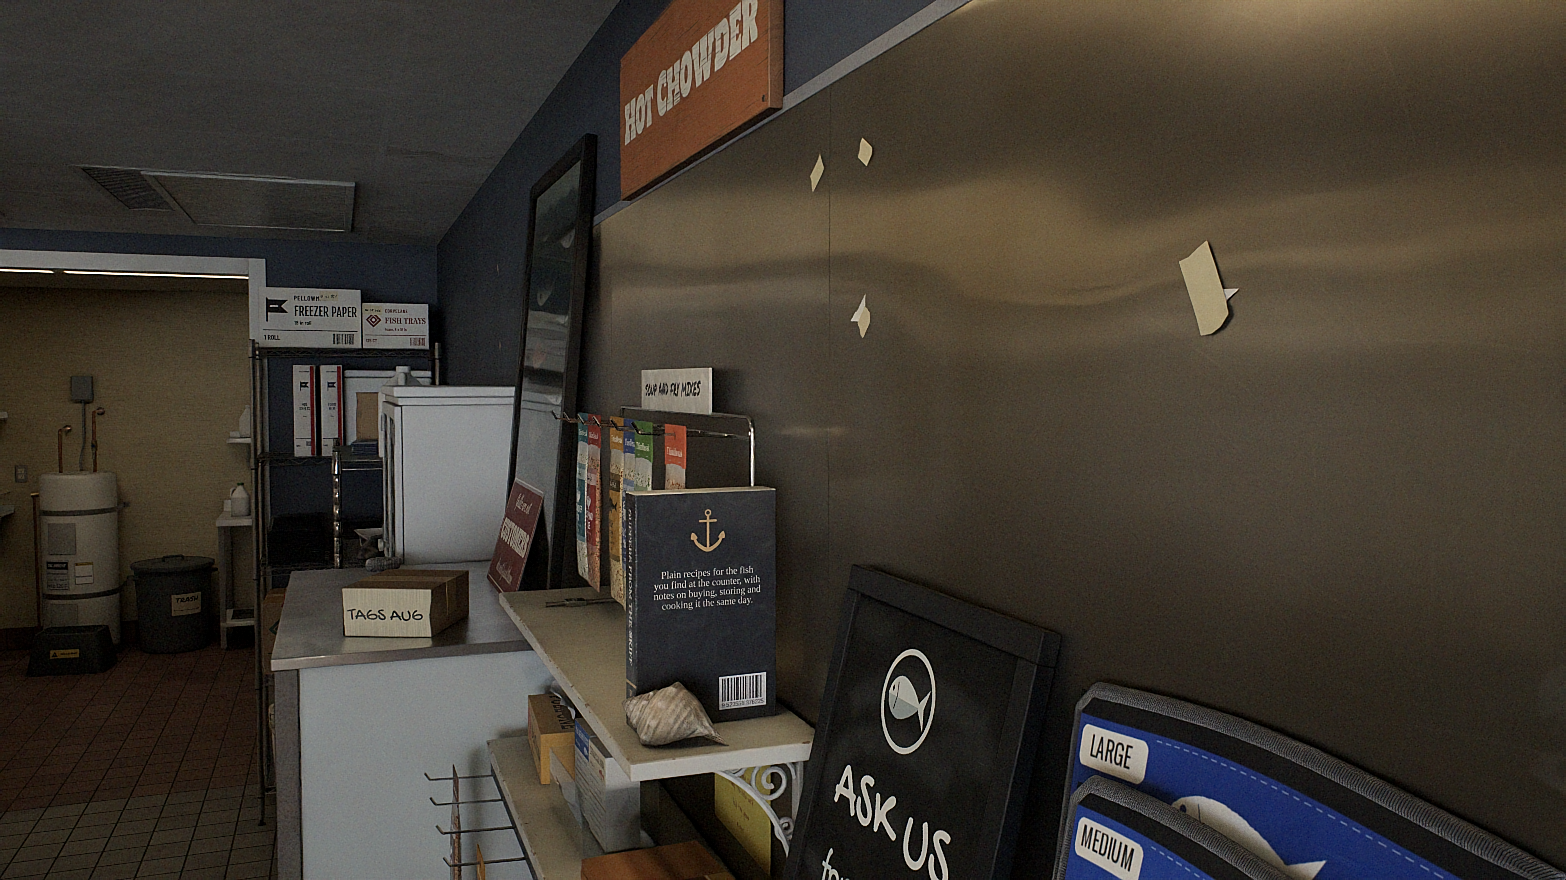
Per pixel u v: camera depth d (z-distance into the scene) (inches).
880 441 39.76
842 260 42.49
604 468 80.96
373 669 75.04
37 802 197.49
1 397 305.55
